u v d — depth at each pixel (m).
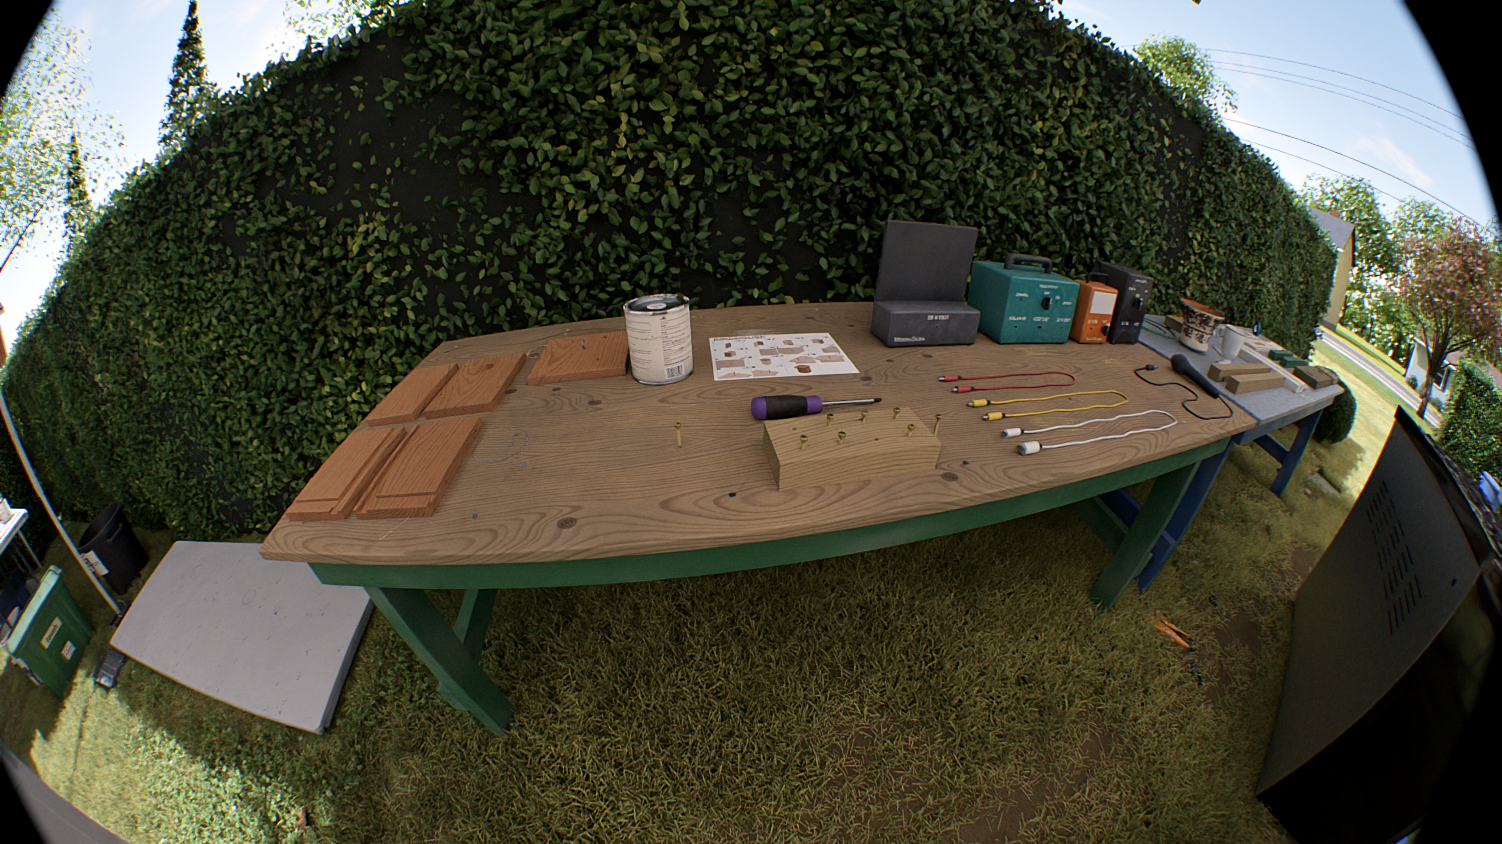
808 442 0.506
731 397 0.684
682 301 0.721
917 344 0.843
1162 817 0.444
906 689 0.929
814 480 0.493
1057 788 0.634
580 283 1.048
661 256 1.049
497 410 0.678
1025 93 0.881
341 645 0.923
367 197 0.840
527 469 0.539
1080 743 0.710
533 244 0.992
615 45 0.762
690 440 0.587
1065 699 0.796
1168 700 0.707
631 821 0.697
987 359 0.803
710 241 1.075
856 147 0.928
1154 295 1.311
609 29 0.757
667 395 0.697
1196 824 0.376
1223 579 0.959
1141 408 0.627
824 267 1.101
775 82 0.871
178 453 1.015
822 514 0.459
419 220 0.911
